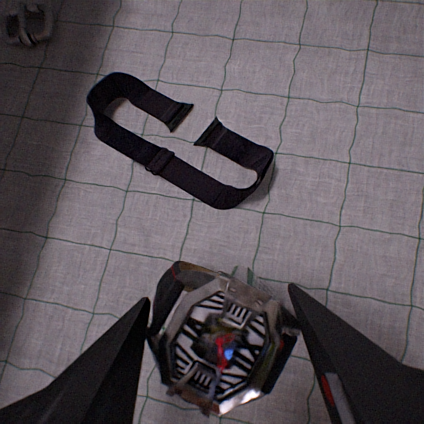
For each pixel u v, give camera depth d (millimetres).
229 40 186
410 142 165
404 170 163
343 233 160
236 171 171
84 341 162
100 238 171
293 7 186
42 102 190
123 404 71
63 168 181
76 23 199
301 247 160
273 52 182
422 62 173
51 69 194
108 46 193
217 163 173
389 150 165
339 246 159
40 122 188
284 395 148
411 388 51
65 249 172
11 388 161
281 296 156
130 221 171
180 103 176
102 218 173
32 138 187
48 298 168
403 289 152
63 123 186
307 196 165
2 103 193
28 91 193
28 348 164
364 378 54
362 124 169
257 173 167
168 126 175
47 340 164
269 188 167
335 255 158
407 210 159
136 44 192
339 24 182
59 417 55
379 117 169
